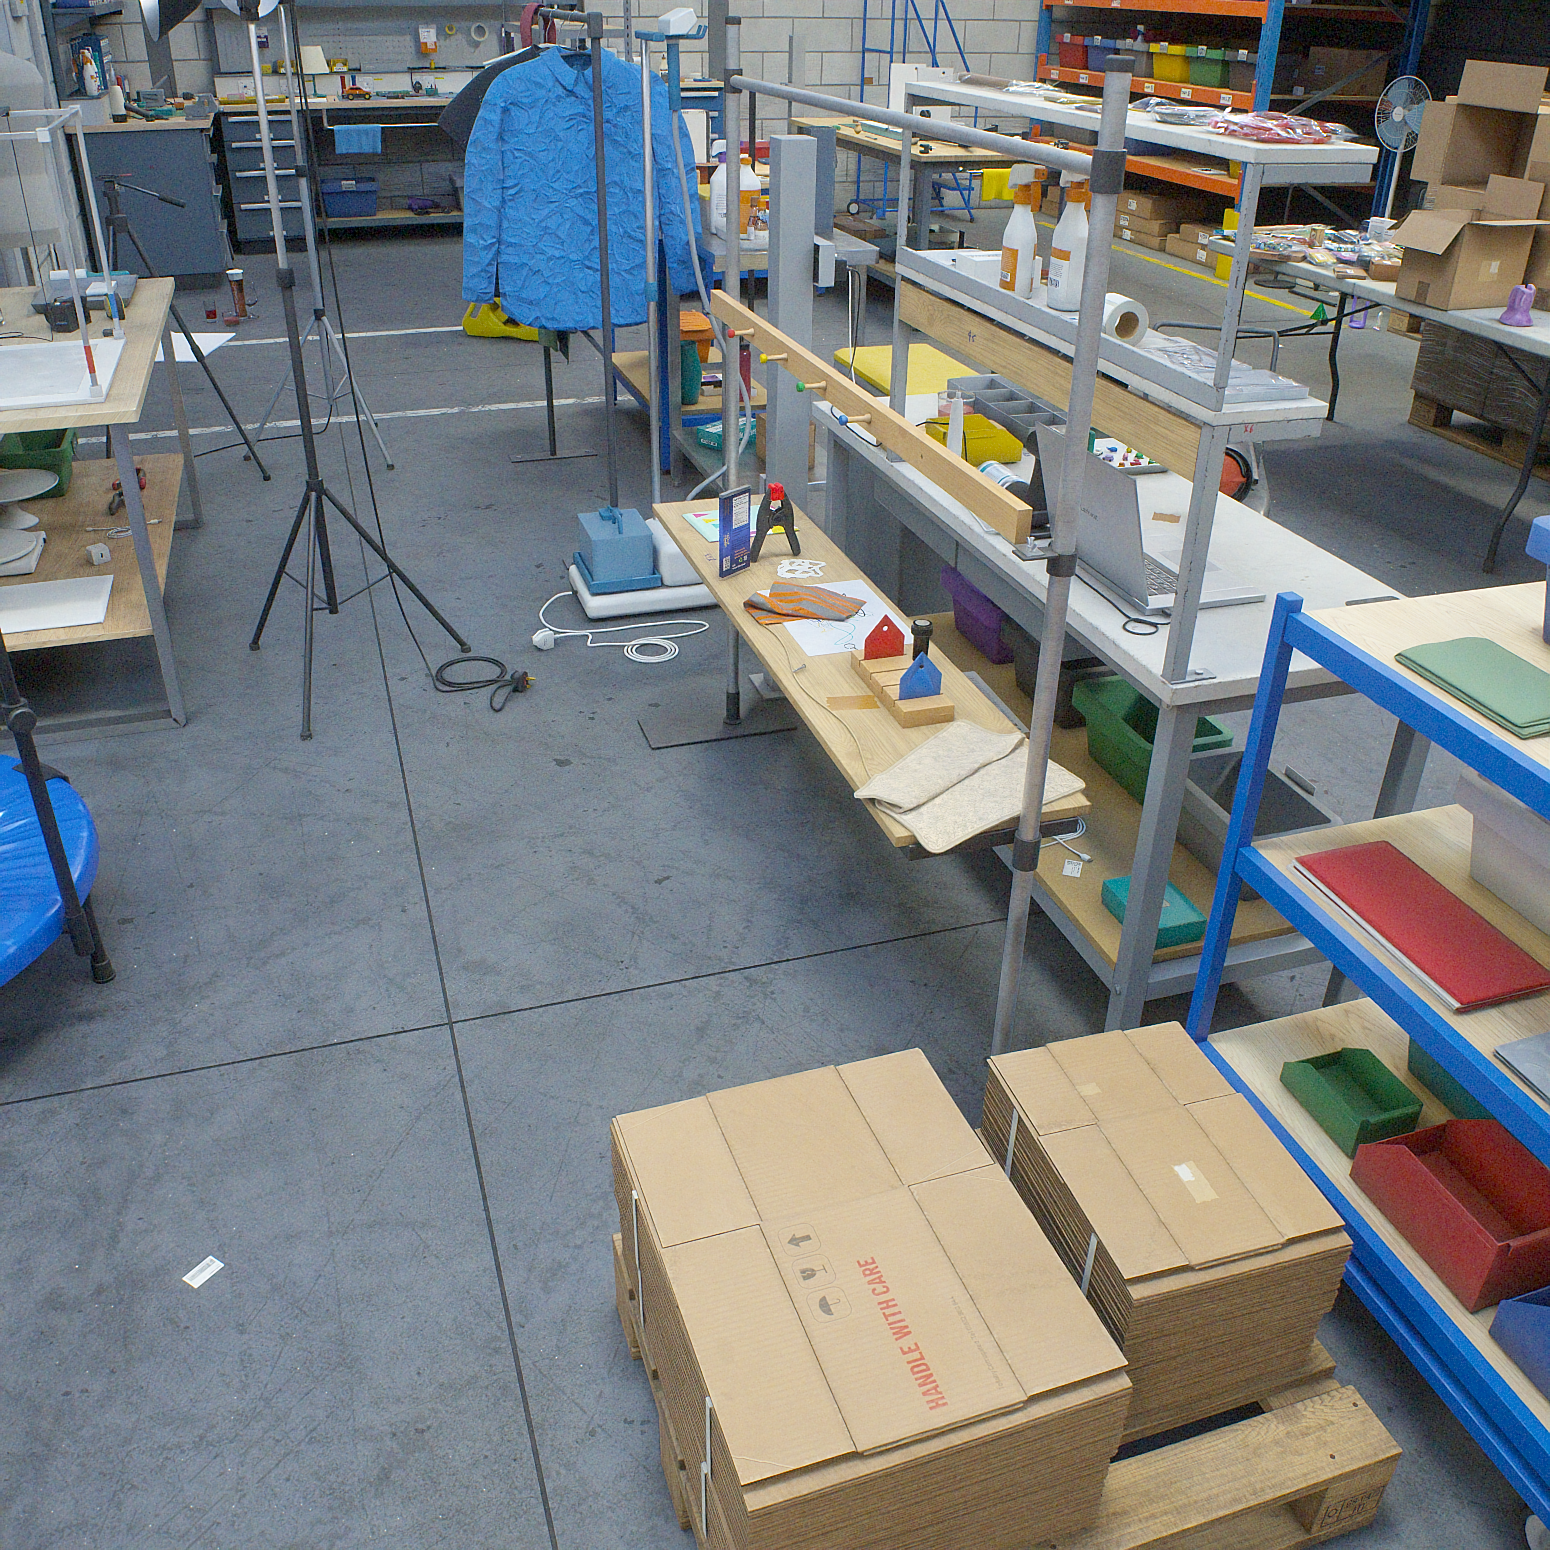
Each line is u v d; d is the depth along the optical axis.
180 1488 1.664
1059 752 2.845
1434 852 1.932
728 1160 1.625
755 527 2.910
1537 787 1.395
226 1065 2.326
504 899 2.751
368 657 3.695
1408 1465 1.713
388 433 5.456
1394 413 5.956
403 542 4.429
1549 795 1.381
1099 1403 1.378
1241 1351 1.607
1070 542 1.709
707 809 3.055
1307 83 8.662
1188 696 1.933
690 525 2.928
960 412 2.625
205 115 7.530
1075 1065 1.776
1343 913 1.795
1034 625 2.549
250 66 8.889
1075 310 2.234
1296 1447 1.580
